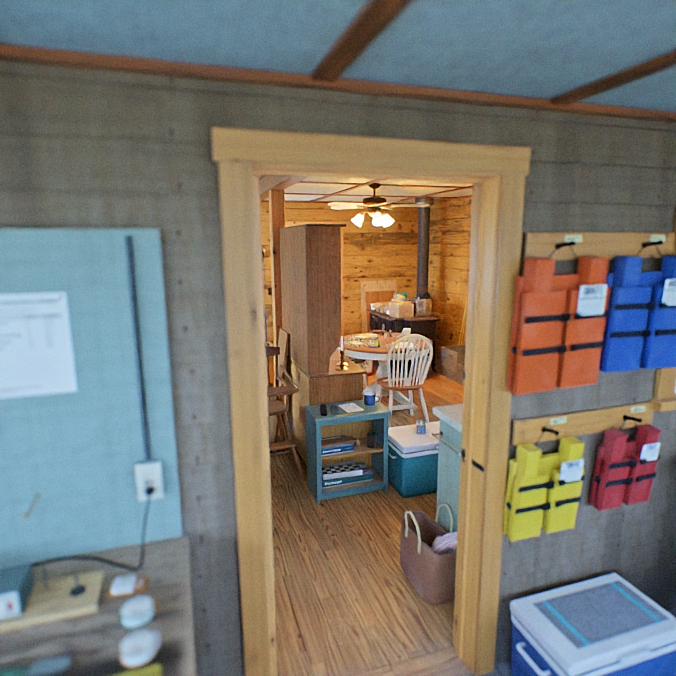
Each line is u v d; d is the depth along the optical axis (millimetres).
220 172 1407
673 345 1999
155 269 1397
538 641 1873
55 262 1316
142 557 1389
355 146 1513
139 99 1338
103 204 1357
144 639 1124
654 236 1956
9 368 1326
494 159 1671
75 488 1437
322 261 3494
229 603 1692
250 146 1418
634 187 1915
